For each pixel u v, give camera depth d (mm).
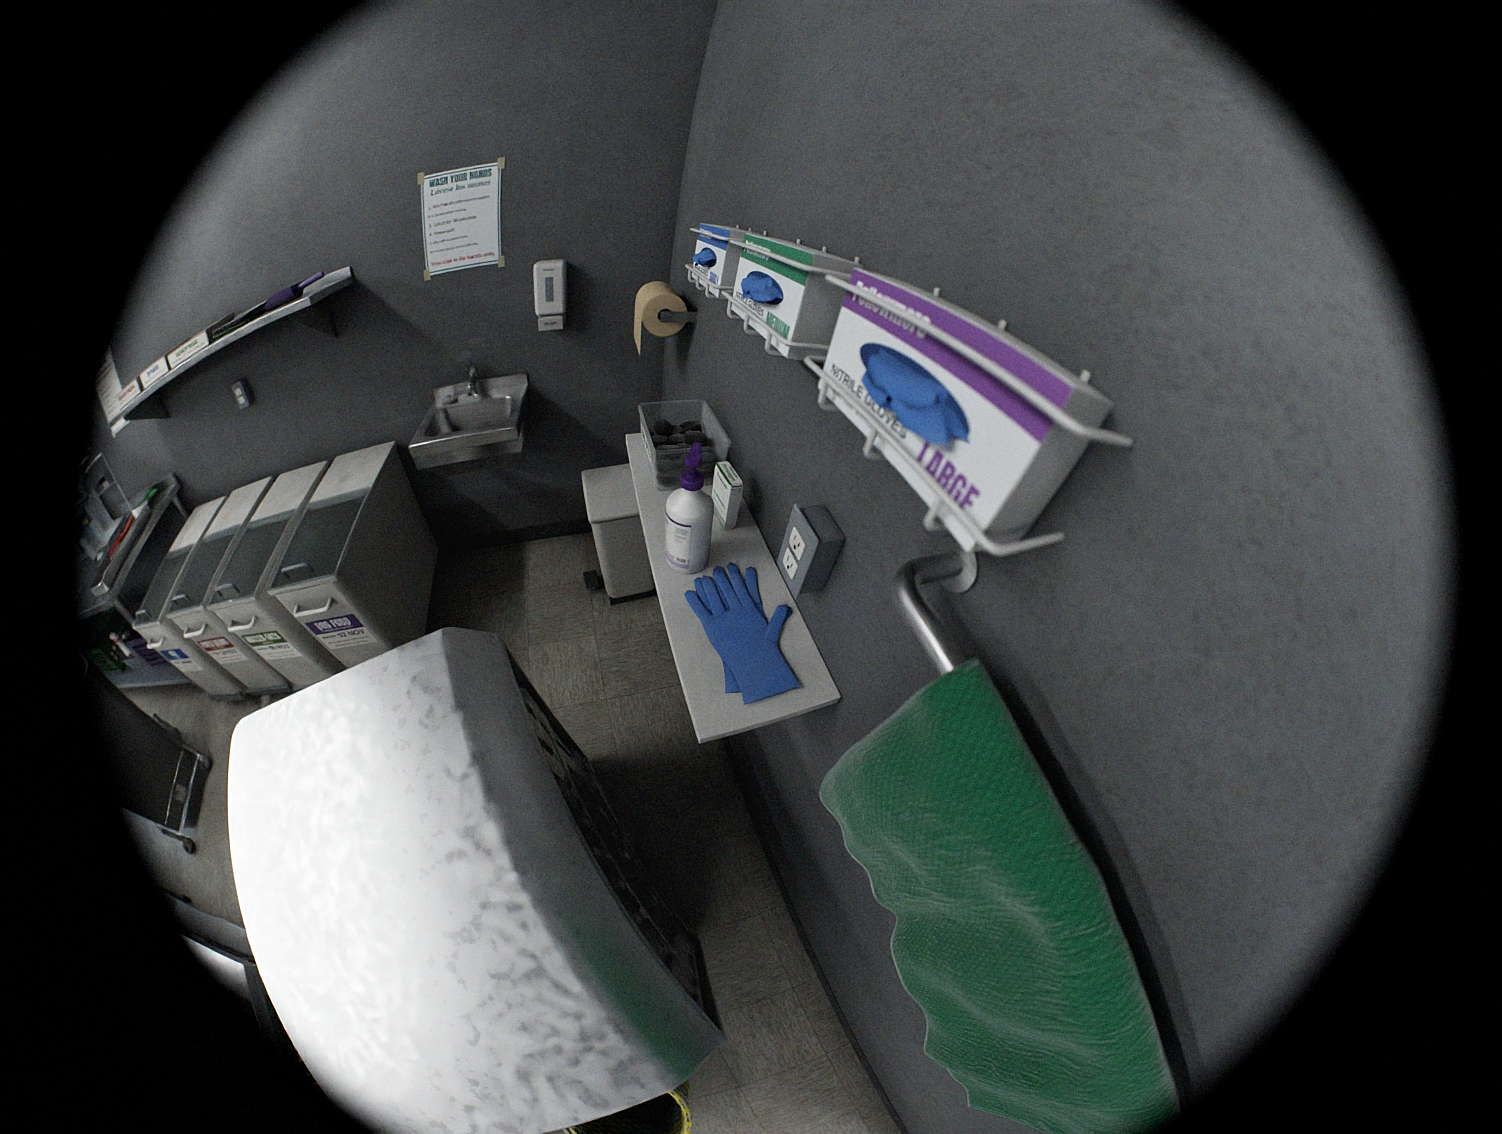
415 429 1196
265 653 699
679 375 1223
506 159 677
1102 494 197
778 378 586
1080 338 184
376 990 135
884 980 493
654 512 731
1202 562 139
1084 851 152
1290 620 87
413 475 1322
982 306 246
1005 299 226
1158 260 116
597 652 1552
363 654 962
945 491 224
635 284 1199
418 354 1007
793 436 573
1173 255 106
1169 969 93
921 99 200
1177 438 143
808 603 610
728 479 666
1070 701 230
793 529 511
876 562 438
